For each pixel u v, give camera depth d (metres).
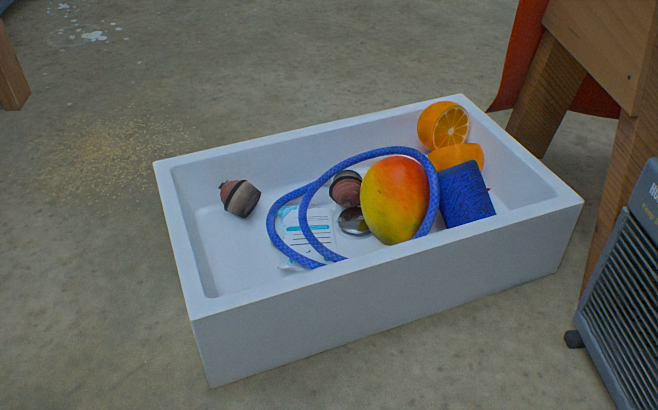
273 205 0.916
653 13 0.622
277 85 1.417
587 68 0.772
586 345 0.772
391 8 1.798
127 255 0.965
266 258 0.864
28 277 0.931
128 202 1.075
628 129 0.705
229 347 0.719
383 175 0.825
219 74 1.471
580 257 0.936
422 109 1.012
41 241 0.997
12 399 0.759
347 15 1.760
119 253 0.969
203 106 1.345
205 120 1.296
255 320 0.703
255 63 1.515
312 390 0.760
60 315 0.868
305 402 0.746
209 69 1.495
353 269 0.715
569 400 0.738
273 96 1.374
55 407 0.748
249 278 0.832
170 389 0.766
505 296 0.876
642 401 0.651
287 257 0.843
